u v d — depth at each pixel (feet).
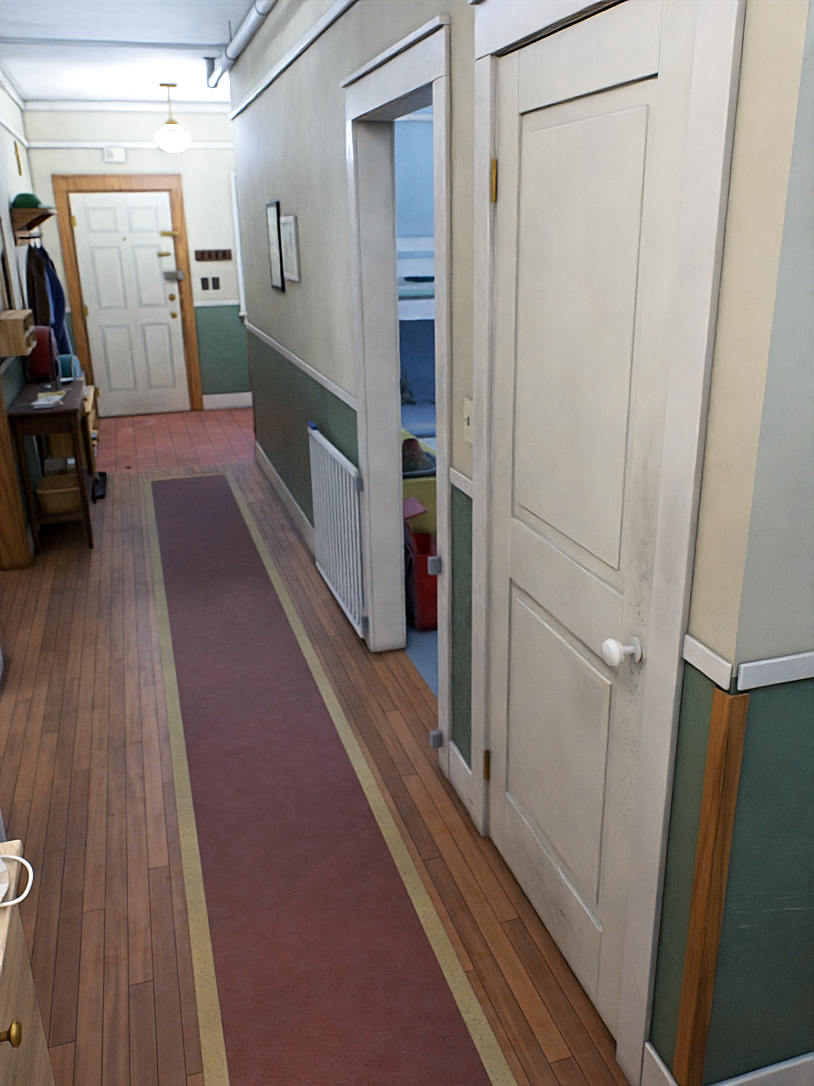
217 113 26.195
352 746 10.011
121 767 9.737
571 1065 6.191
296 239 14.084
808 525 4.348
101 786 9.411
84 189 25.748
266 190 16.483
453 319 7.779
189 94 24.320
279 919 7.529
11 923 3.792
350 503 12.114
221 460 22.532
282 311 16.329
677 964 5.362
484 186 6.655
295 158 13.573
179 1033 6.501
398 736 10.215
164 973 7.028
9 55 18.453
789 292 3.905
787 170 3.733
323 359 13.301
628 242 4.987
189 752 9.959
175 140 22.664
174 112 25.859
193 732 10.353
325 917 7.541
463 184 7.197
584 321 5.572
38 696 11.263
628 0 4.698
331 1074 6.144
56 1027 6.571
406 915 7.544
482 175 6.668
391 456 11.407
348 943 7.262
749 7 3.837
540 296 6.123
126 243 26.566
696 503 4.591
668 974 5.480
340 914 7.570
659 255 4.691
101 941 7.358
